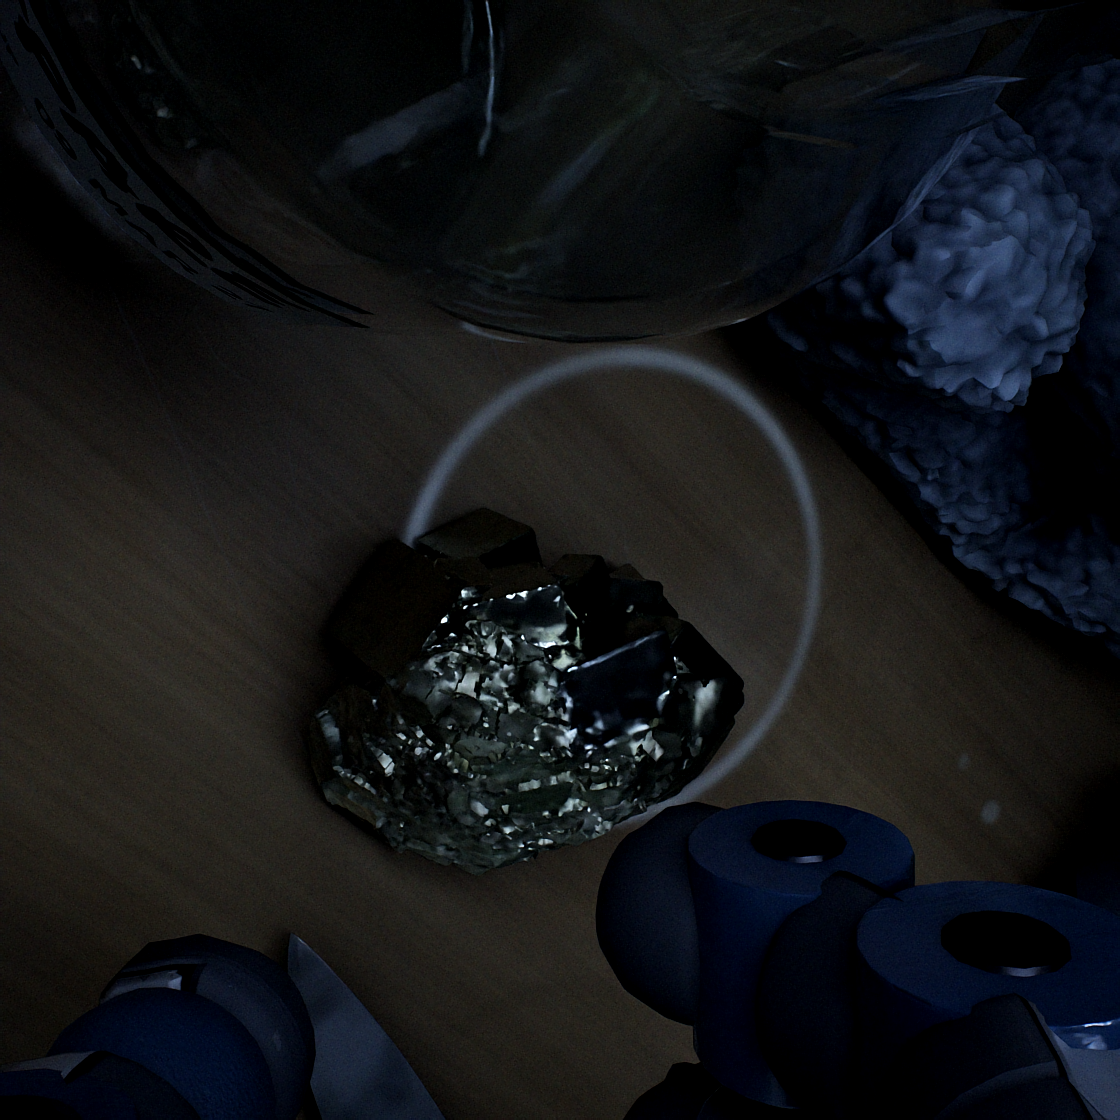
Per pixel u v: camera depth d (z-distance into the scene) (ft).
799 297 0.789
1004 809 1.066
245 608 0.792
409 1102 0.865
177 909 0.805
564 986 0.925
